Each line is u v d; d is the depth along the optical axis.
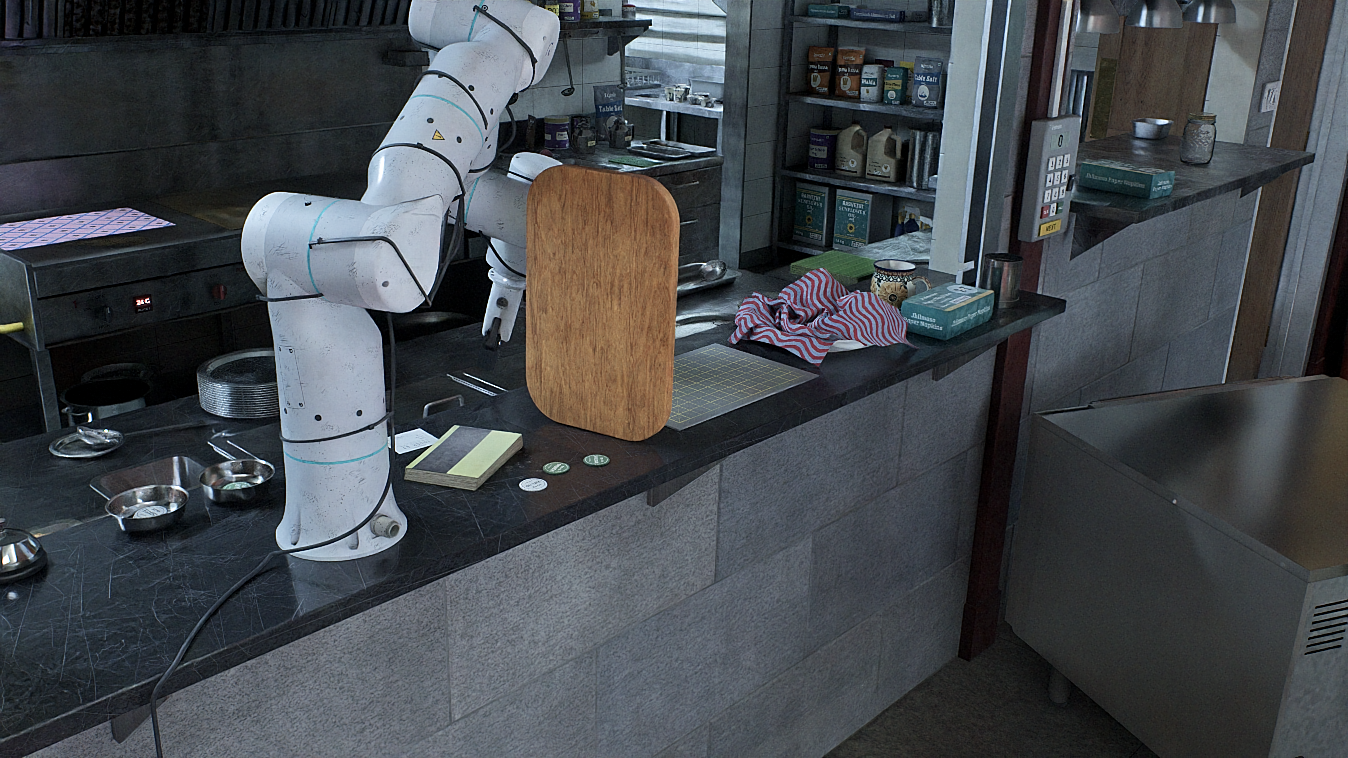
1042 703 2.970
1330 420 2.803
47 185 3.924
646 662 2.165
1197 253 3.730
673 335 1.750
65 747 1.386
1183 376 3.920
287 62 4.468
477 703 1.870
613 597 2.050
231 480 1.648
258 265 1.375
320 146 4.611
